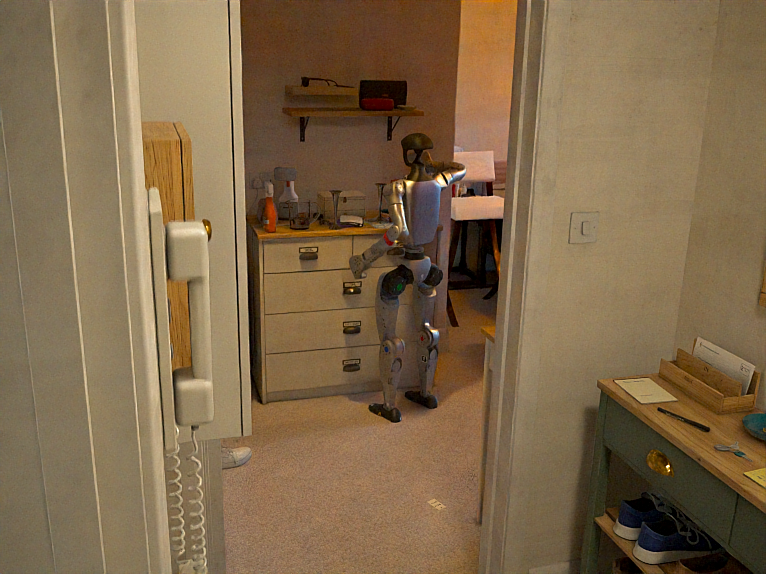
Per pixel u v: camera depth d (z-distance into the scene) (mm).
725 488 1680
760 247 1973
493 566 2438
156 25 1138
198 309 736
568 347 2226
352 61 3906
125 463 536
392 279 3474
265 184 3570
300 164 3981
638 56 2027
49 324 483
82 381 499
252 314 3967
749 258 2012
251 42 3743
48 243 469
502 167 5849
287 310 3703
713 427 1874
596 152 2073
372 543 2758
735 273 2065
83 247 487
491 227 5299
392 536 2800
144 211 515
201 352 749
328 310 3764
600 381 2126
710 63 2094
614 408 2079
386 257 3770
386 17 3892
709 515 1736
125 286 502
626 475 2429
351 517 2908
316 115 3693
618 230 2162
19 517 525
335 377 3876
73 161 471
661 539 1999
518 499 2313
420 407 3814
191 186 925
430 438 3513
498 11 5641
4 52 433
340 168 4047
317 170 4015
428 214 3457
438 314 4455
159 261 698
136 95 491
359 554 2696
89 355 508
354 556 2684
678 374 2078
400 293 3512
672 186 2172
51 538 524
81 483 518
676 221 2209
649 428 1933
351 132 4009
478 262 6043
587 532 2251
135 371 526
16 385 500
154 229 689
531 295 2125
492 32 5673
